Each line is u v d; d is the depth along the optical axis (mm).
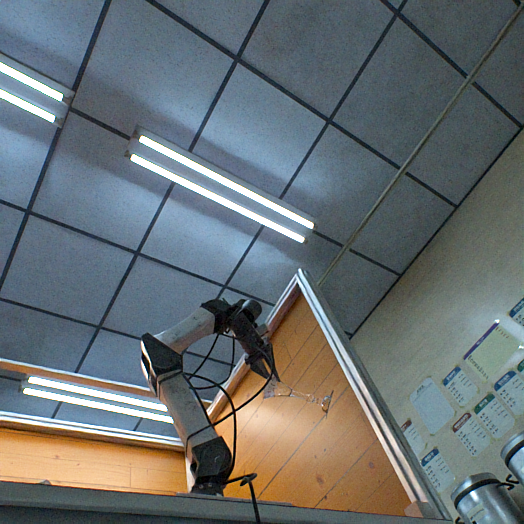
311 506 1181
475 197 2890
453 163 2784
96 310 2754
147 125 2224
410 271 3155
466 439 2359
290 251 2856
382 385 3000
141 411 3307
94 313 2763
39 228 2383
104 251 2548
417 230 3009
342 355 1226
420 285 3027
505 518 1847
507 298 2446
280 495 1313
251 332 1129
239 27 2081
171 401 863
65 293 2636
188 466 1857
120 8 1931
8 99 1955
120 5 1926
